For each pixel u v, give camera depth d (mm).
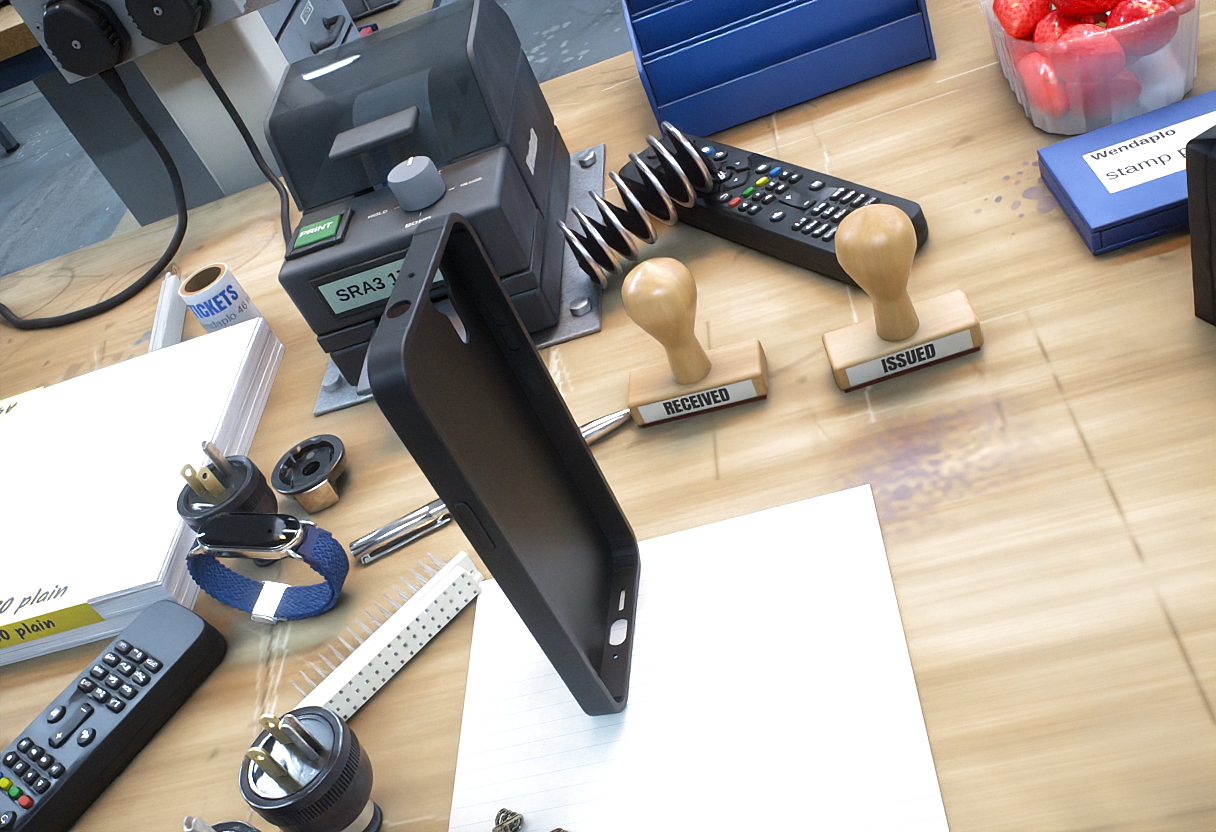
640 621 442
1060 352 465
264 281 782
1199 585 369
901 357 480
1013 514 416
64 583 557
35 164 4228
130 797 474
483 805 407
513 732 425
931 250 543
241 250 834
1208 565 373
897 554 422
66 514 603
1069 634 373
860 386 491
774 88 681
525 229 592
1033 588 390
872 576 417
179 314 777
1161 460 409
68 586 554
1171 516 391
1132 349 452
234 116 834
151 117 2314
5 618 553
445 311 591
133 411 659
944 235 548
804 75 676
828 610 414
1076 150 532
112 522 581
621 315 598
